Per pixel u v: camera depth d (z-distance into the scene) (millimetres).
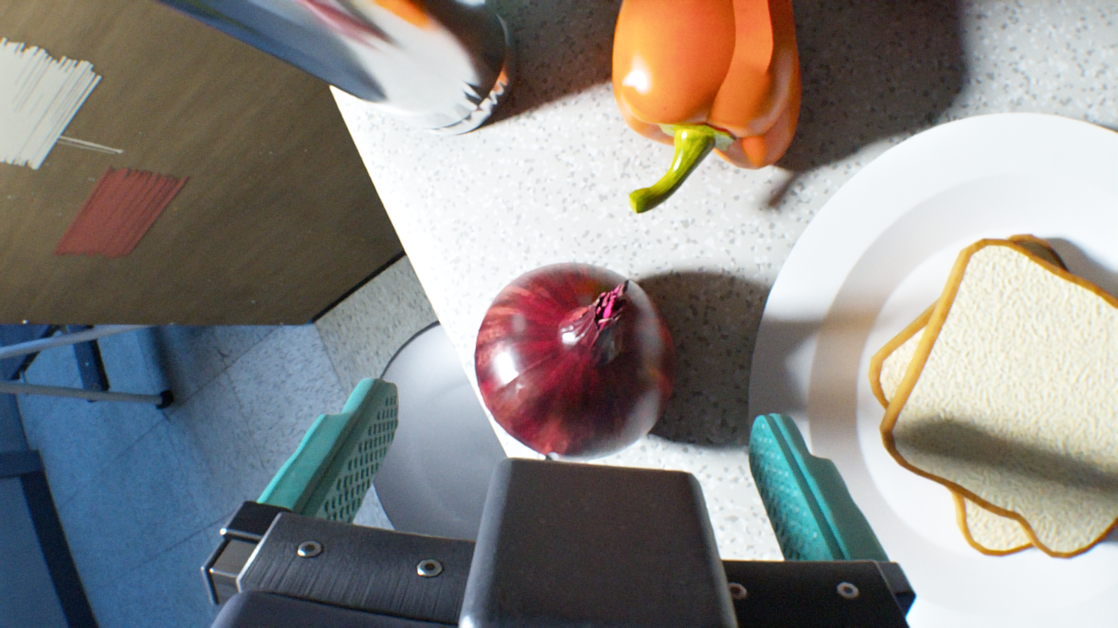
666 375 226
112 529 1596
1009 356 191
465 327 306
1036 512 183
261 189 765
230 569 104
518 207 297
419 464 655
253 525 115
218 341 1403
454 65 255
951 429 198
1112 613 177
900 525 226
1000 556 198
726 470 257
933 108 228
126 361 1561
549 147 292
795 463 159
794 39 202
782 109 208
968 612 202
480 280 304
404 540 104
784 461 160
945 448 199
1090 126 188
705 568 73
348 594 91
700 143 224
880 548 125
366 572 96
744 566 103
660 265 271
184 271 838
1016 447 188
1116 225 190
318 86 646
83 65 446
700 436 262
